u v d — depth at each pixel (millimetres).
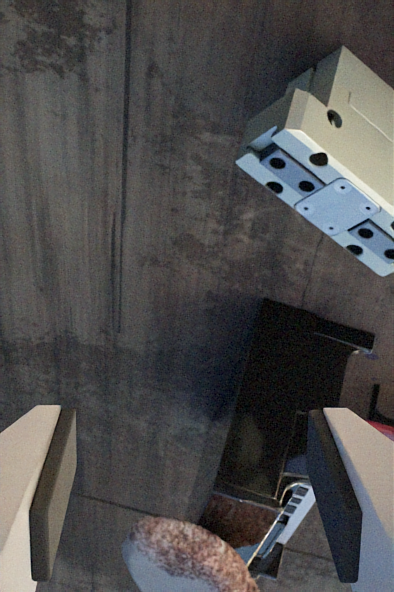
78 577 790
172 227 425
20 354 537
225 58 346
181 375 515
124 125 384
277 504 394
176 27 341
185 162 392
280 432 413
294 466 408
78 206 429
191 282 452
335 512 116
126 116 380
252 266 432
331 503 119
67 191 423
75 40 356
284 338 437
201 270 443
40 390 563
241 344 480
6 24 357
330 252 413
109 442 593
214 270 441
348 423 133
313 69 341
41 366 542
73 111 384
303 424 418
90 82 370
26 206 437
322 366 435
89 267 461
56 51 362
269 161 311
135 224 429
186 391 526
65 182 418
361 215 320
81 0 341
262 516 398
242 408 416
